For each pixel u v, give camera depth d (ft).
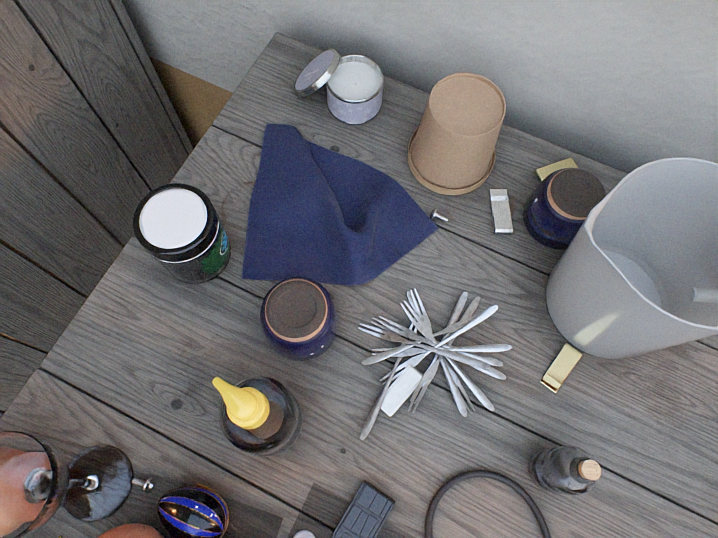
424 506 1.665
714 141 1.917
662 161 1.464
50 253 2.964
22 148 2.496
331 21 2.274
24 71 2.333
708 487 1.696
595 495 1.683
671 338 1.439
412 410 1.767
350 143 2.128
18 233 2.690
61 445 1.714
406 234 1.984
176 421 1.745
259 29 2.542
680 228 1.710
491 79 2.142
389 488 1.682
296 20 2.369
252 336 1.847
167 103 3.358
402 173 2.083
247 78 2.233
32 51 2.327
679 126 1.929
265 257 1.943
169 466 1.695
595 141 2.175
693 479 1.703
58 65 2.482
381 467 1.703
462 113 1.803
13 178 2.516
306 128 2.151
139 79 3.030
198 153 2.101
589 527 1.651
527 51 1.947
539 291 1.918
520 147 2.132
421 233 1.984
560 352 1.826
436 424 1.752
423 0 1.964
